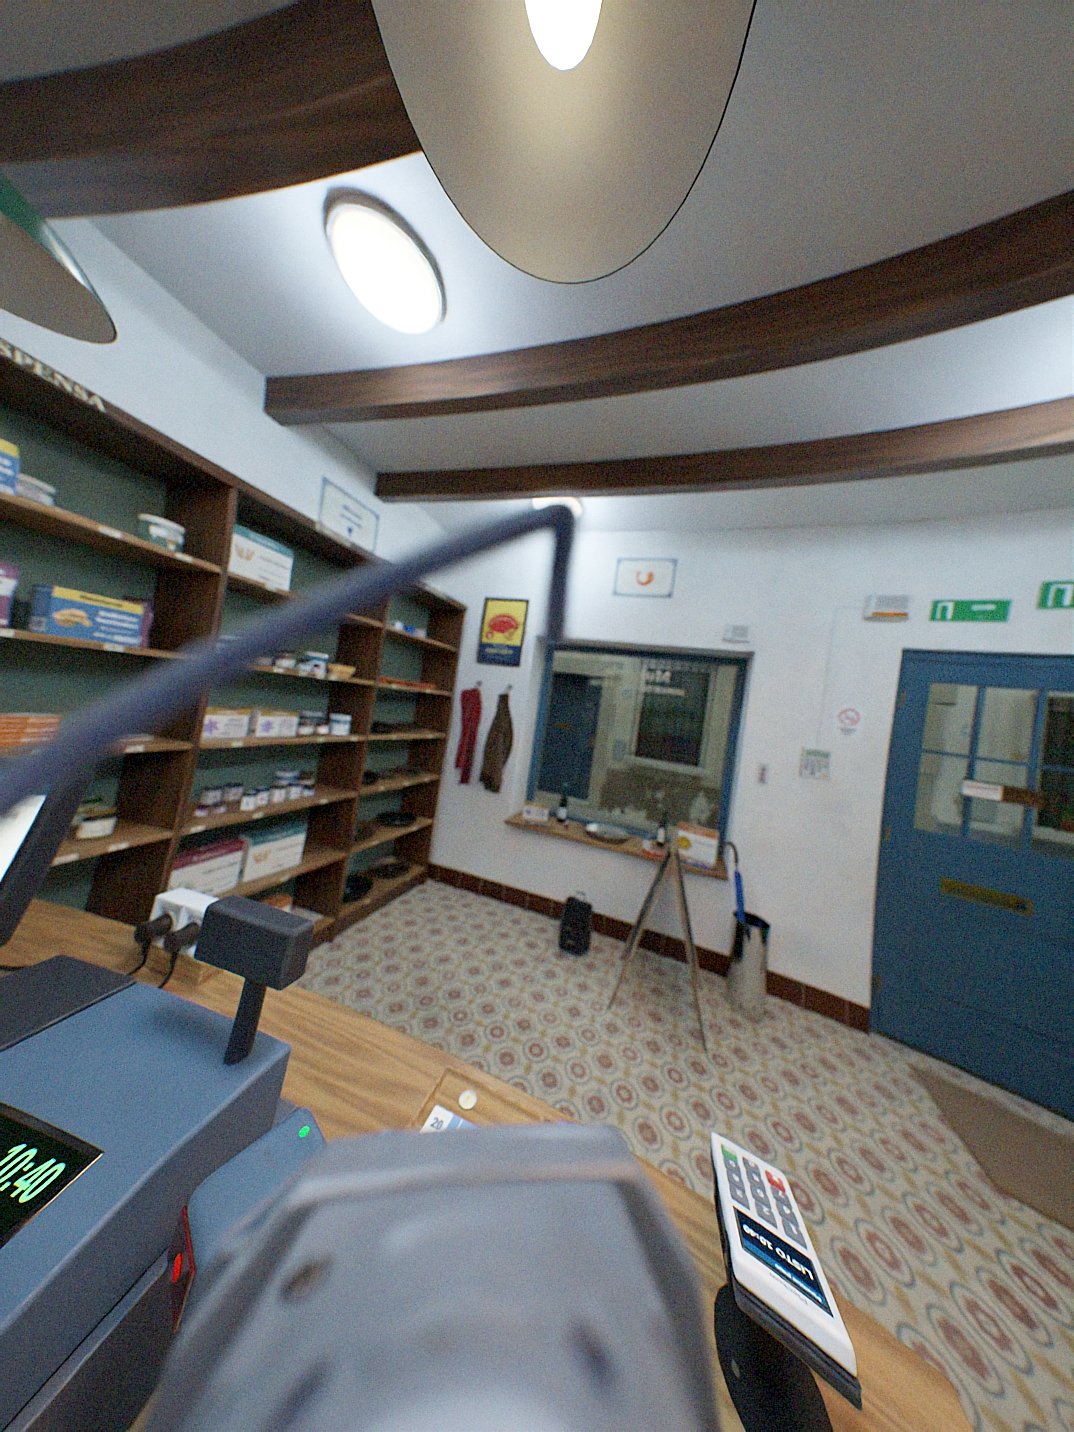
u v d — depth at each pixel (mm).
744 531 2798
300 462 2282
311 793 2280
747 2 351
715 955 2678
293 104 1071
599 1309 67
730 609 2791
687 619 2876
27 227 626
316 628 64
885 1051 2343
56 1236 365
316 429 2352
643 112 436
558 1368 57
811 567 2658
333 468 2466
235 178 1215
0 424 1457
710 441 2020
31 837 708
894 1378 504
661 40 411
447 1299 59
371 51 1004
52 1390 366
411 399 1823
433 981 2239
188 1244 360
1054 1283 1614
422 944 2534
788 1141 1749
